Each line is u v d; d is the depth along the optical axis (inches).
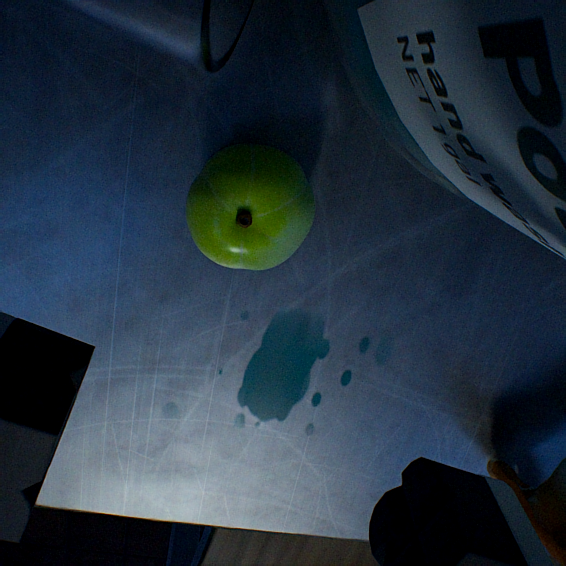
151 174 6.51
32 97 6.07
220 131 6.36
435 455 8.57
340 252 7.07
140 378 7.66
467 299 7.47
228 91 6.18
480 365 7.92
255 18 5.89
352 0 4.65
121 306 7.19
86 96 6.10
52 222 6.67
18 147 6.28
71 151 6.34
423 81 3.41
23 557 56.81
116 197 6.60
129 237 6.81
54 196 6.54
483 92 2.58
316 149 6.51
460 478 2.85
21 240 6.74
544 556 2.59
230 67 6.08
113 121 6.24
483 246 7.16
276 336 7.49
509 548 2.53
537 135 2.28
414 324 7.57
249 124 6.35
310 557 17.94
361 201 6.81
